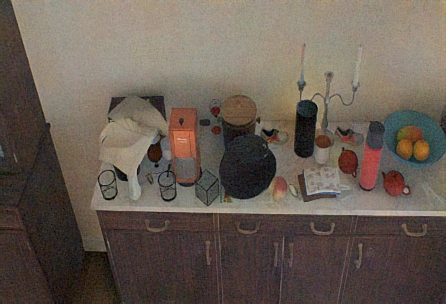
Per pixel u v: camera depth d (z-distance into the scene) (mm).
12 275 2454
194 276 2358
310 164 2189
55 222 2570
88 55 2247
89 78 2321
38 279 2455
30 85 2278
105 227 2190
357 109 2334
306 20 2085
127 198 2108
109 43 2205
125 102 2248
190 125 1973
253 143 2017
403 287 2320
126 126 2139
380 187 2086
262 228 2132
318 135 2183
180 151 2030
